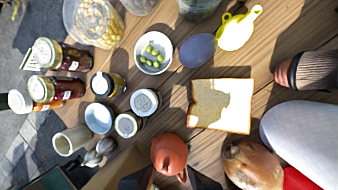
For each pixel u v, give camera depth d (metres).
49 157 1.732
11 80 1.687
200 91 0.193
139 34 0.226
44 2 1.320
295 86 0.143
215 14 0.188
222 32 0.171
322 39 0.160
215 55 0.197
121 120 0.201
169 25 0.209
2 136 1.980
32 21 1.410
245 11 0.178
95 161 0.271
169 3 0.203
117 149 0.284
